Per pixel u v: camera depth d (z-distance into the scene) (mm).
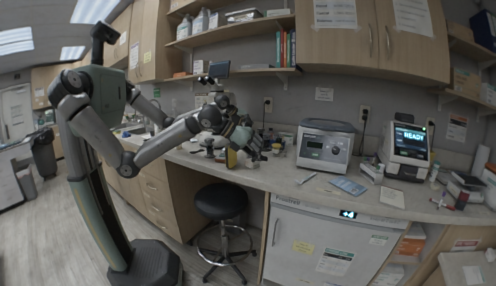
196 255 1241
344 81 955
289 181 674
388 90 823
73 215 1346
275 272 818
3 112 1304
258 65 1003
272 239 763
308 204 631
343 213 565
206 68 1289
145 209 1444
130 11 1376
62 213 1302
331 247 619
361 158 909
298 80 1101
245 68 1046
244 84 1305
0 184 687
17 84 1558
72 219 1280
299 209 659
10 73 1257
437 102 649
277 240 750
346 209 526
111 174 1831
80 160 561
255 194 1513
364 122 890
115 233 755
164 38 1310
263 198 1482
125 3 1410
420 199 451
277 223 725
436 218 343
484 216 198
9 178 866
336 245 605
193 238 1428
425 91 684
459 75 410
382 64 580
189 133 560
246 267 1154
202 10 1127
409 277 441
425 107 707
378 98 870
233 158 794
